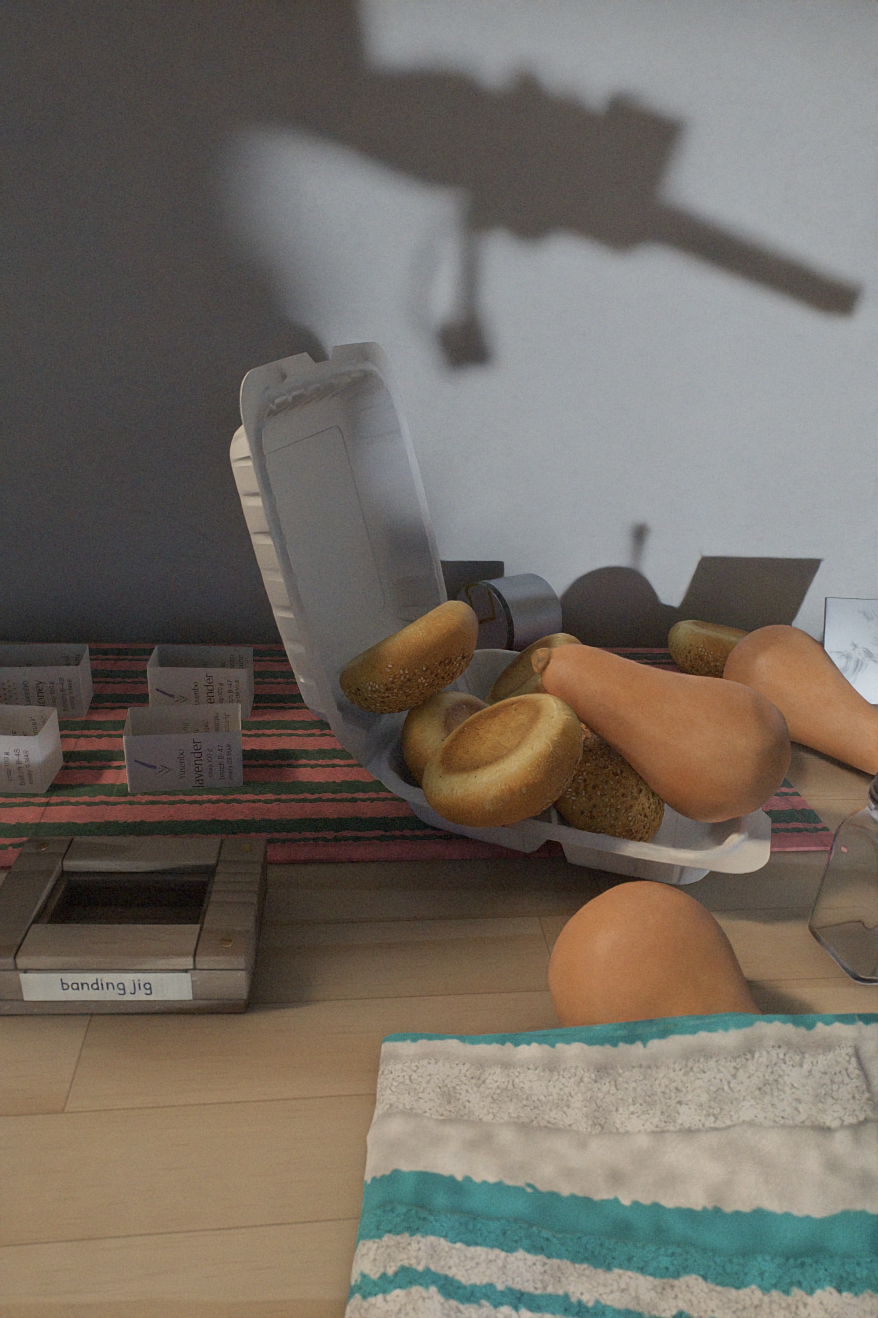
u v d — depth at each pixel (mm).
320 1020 338
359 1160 289
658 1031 281
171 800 454
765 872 438
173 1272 254
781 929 402
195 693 523
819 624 703
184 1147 289
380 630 534
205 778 463
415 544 550
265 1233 266
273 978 356
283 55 500
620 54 520
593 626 679
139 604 628
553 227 555
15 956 321
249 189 526
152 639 640
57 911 356
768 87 536
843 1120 265
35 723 469
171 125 508
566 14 508
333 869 418
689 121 539
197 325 555
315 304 558
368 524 533
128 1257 257
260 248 541
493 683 541
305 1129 297
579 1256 250
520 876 423
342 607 492
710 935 307
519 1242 252
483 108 523
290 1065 319
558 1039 298
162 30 489
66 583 615
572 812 417
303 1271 257
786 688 523
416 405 592
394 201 538
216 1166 284
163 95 502
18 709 465
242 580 629
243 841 387
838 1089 269
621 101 530
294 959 366
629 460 626
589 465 624
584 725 443
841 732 506
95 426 573
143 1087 307
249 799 460
